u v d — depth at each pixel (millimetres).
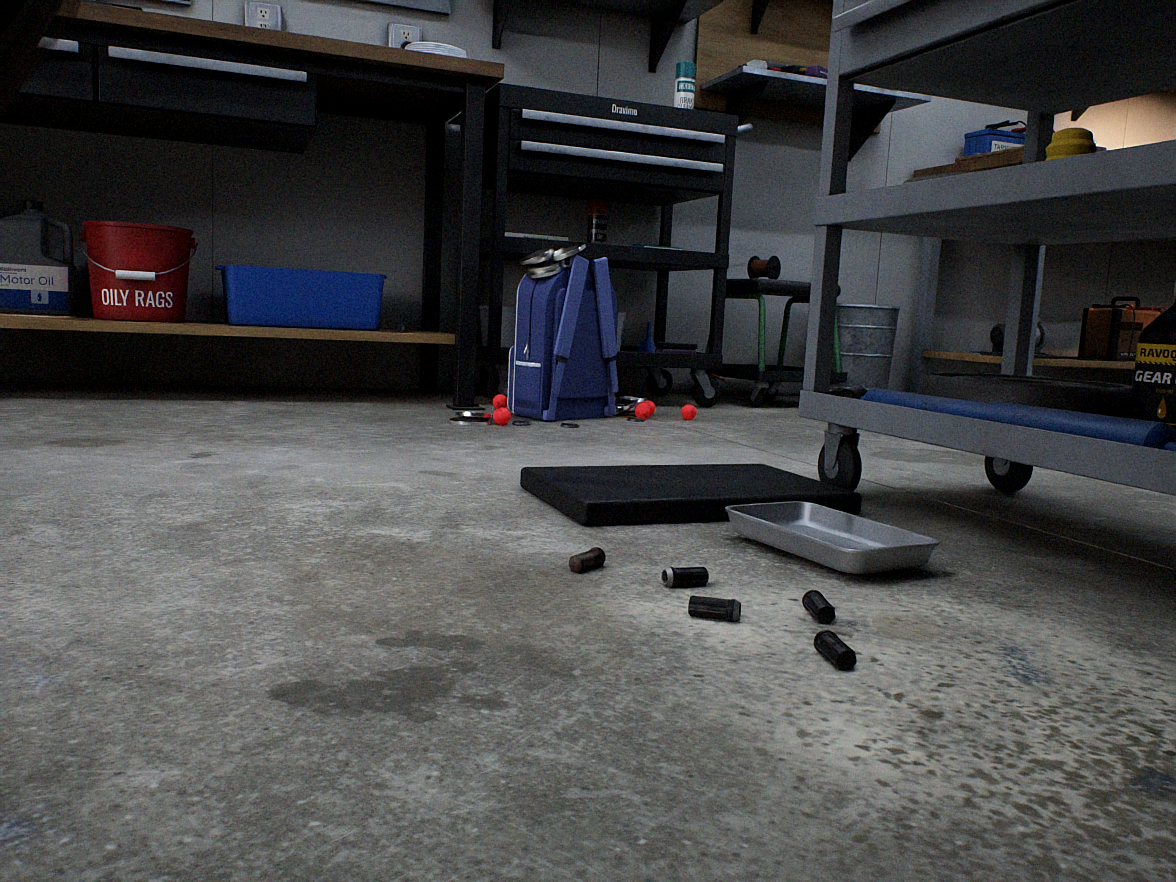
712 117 2883
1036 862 513
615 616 895
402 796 548
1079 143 1150
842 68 1492
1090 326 3811
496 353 2744
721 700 710
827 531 1252
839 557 1057
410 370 3162
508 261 3230
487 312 2989
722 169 2883
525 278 2479
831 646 794
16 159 2686
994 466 1716
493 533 1200
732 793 571
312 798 541
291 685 698
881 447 2261
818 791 579
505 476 1613
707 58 3366
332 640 794
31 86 2181
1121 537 1369
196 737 608
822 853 511
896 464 1990
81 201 2757
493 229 2705
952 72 1427
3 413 2081
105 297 2472
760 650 822
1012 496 1669
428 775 574
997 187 1190
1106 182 1043
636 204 3366
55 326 2307
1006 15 1181
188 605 865
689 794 567
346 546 1101
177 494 1337
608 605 928
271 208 2941
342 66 2416
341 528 1186
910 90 1547
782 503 1289
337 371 3079
